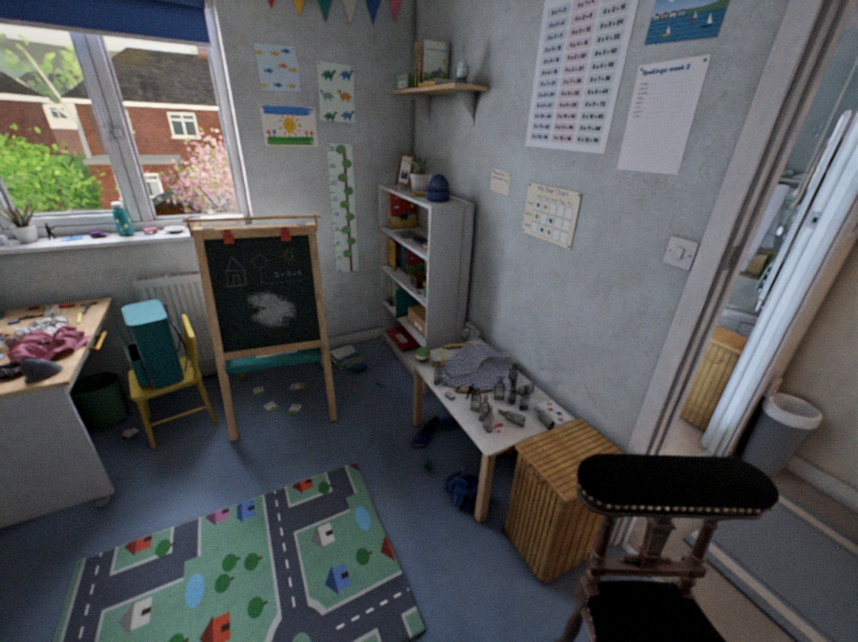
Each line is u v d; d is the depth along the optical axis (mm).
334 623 1331
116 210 2044
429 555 1555
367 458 1987
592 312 1494
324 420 2226
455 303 2258
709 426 2112
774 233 2115
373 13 2167
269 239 1927
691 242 1119
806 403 1892
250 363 2009
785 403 1958
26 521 1629
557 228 1573
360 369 2647
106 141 2002
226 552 1533
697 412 2271
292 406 2322
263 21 1966
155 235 2149
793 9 847
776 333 1761
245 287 1933
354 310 2893
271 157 2229
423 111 2392
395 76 2358
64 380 1436
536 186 1636
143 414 1906
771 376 1862
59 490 1589
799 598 1465
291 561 1510
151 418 2192
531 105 1585
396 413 2301
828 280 1714
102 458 1931
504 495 1820
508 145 1754
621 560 1010
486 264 2075
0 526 1543
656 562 994
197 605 1367
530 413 1661
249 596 1397
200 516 1672
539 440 1471
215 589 1414
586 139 1380
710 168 1051
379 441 2095
